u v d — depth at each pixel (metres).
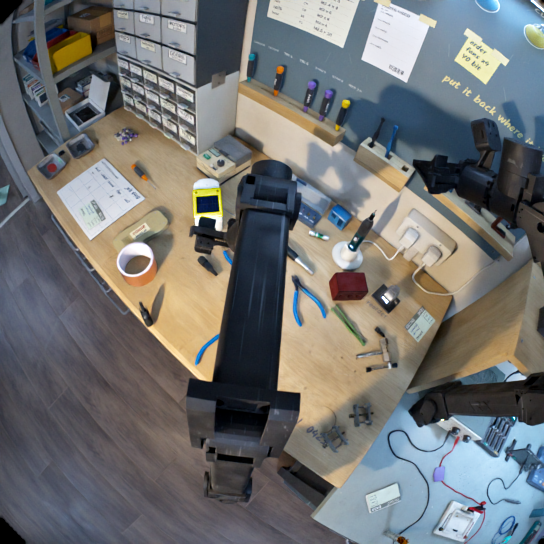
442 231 0.714
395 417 0.757
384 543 0.577
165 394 1.389
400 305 0.779
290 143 0.859
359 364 0.691
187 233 0.777
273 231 0.320
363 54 0.522
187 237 0.772
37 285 1.493
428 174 0.397
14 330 1.338
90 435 1.208
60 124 0.855
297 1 0.502
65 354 1.364
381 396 0.662
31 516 0.826
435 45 0.415
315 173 0.880
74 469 1.096
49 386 1.263
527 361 0.422
